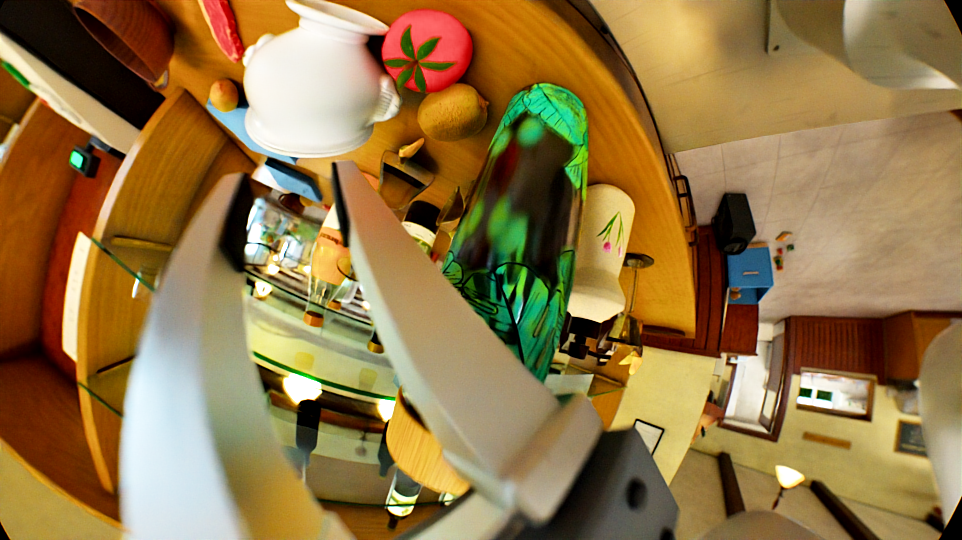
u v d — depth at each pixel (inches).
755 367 74.57
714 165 20.55
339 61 2.31
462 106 4.31
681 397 27.86
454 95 4.11
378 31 2.19
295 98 2.17
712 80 2.17
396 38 2.34
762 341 76.69
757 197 16.60
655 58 2.97
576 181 3.15
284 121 2.47
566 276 2.86
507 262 2.64
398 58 2.79
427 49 2.58
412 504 10.43
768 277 19.41
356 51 2.49
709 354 25.58
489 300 2.55
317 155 3.70
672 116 4.55
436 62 2.91
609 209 6.13
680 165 26.70
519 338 2.43
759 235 22.11
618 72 8.52
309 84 2.15
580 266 6.64
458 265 2.95
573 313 6.49
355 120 3.68
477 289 2.64
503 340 2.40
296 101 2.23
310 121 2.81
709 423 21.94
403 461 2.10
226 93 3.09
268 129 2.54
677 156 25.45
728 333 36.56
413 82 3.53
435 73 3.25
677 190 13.21
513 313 2.48
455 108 4.32
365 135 4.82
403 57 2.82
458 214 8.99
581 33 6.18
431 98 4.30
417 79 3.36
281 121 2.43
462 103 4.25
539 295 2.58
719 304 27.45
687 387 27.73
